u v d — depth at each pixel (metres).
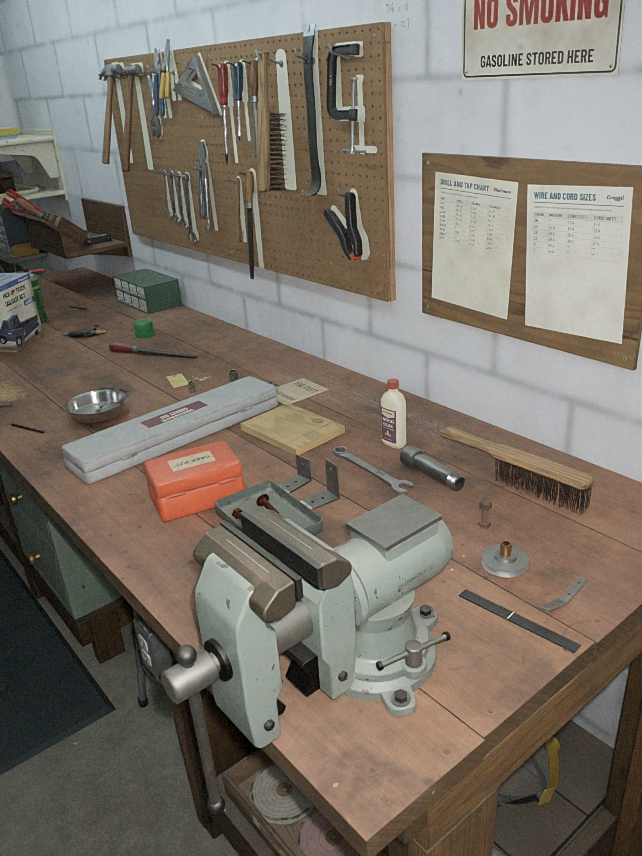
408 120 1.563
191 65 2.070
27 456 1.645
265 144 1.810
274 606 0.750
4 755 1.976
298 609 0.861
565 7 1.210
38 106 3.172
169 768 1.922
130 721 2.073
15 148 3.051
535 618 1.072
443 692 0.956
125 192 2.767
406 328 1.786
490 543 1.245
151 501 1.437
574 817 1.512
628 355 1.324
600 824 1.513
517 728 0.944
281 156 1.854
